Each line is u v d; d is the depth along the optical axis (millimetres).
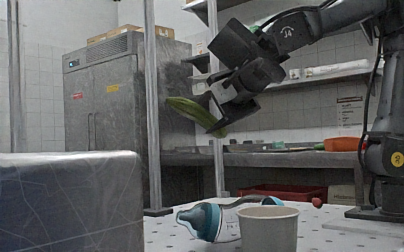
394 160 681
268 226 530
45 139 4163
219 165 1128
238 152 2935
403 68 694
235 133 3706
